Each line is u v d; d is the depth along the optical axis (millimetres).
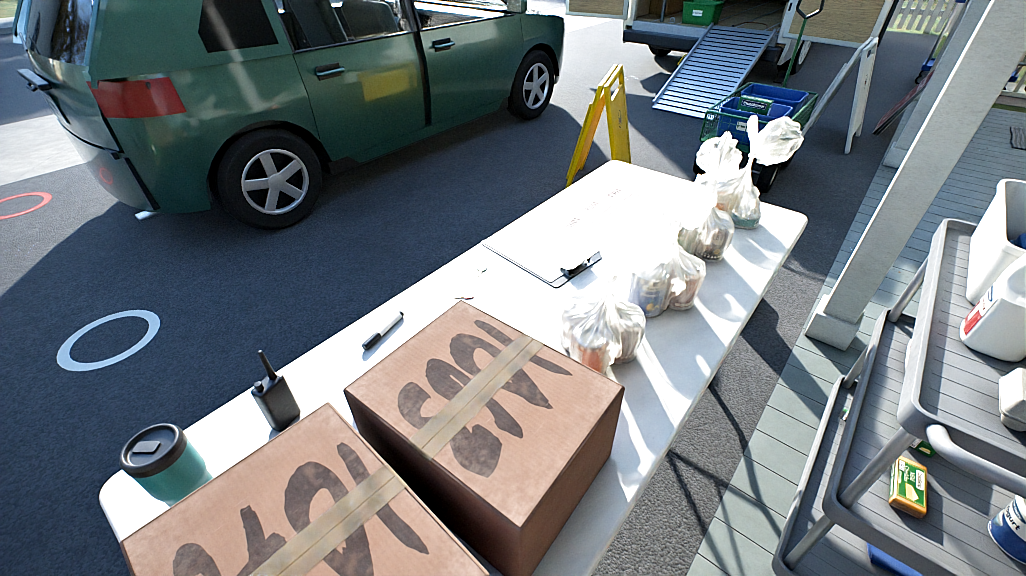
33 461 1652
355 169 3587
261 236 2830
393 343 1079
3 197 3269
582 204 1596
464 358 776
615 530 750
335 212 3056
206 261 2625
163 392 1891
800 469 1602
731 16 5717
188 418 1791
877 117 4411
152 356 2050
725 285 1239
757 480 1572
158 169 2340
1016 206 1142
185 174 2382
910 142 3401
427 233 2839
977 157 3659
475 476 610
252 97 2434
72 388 1912
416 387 728
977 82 1389
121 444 1703
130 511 775
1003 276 850
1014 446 735
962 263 1124
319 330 2171
